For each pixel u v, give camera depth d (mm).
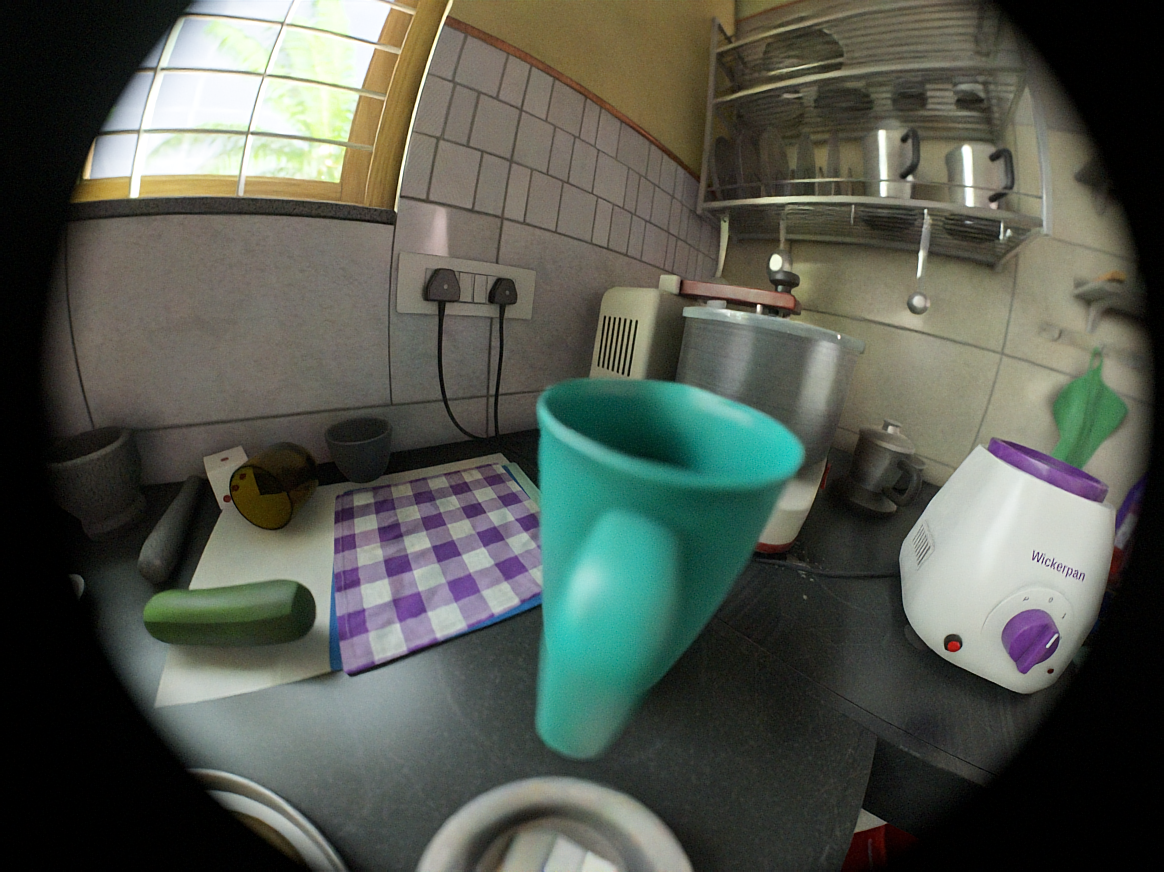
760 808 65
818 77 364
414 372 390
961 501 170
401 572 205
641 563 63
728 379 308
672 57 507
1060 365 223
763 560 276
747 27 590
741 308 850
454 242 373
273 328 244
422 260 345
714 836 55
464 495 333
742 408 164
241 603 92
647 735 117
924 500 400
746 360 291
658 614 54
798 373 267
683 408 194
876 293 554
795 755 91
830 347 255
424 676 132
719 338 314
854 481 396
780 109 518
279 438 273
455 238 372
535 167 412
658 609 54
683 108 589
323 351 295
